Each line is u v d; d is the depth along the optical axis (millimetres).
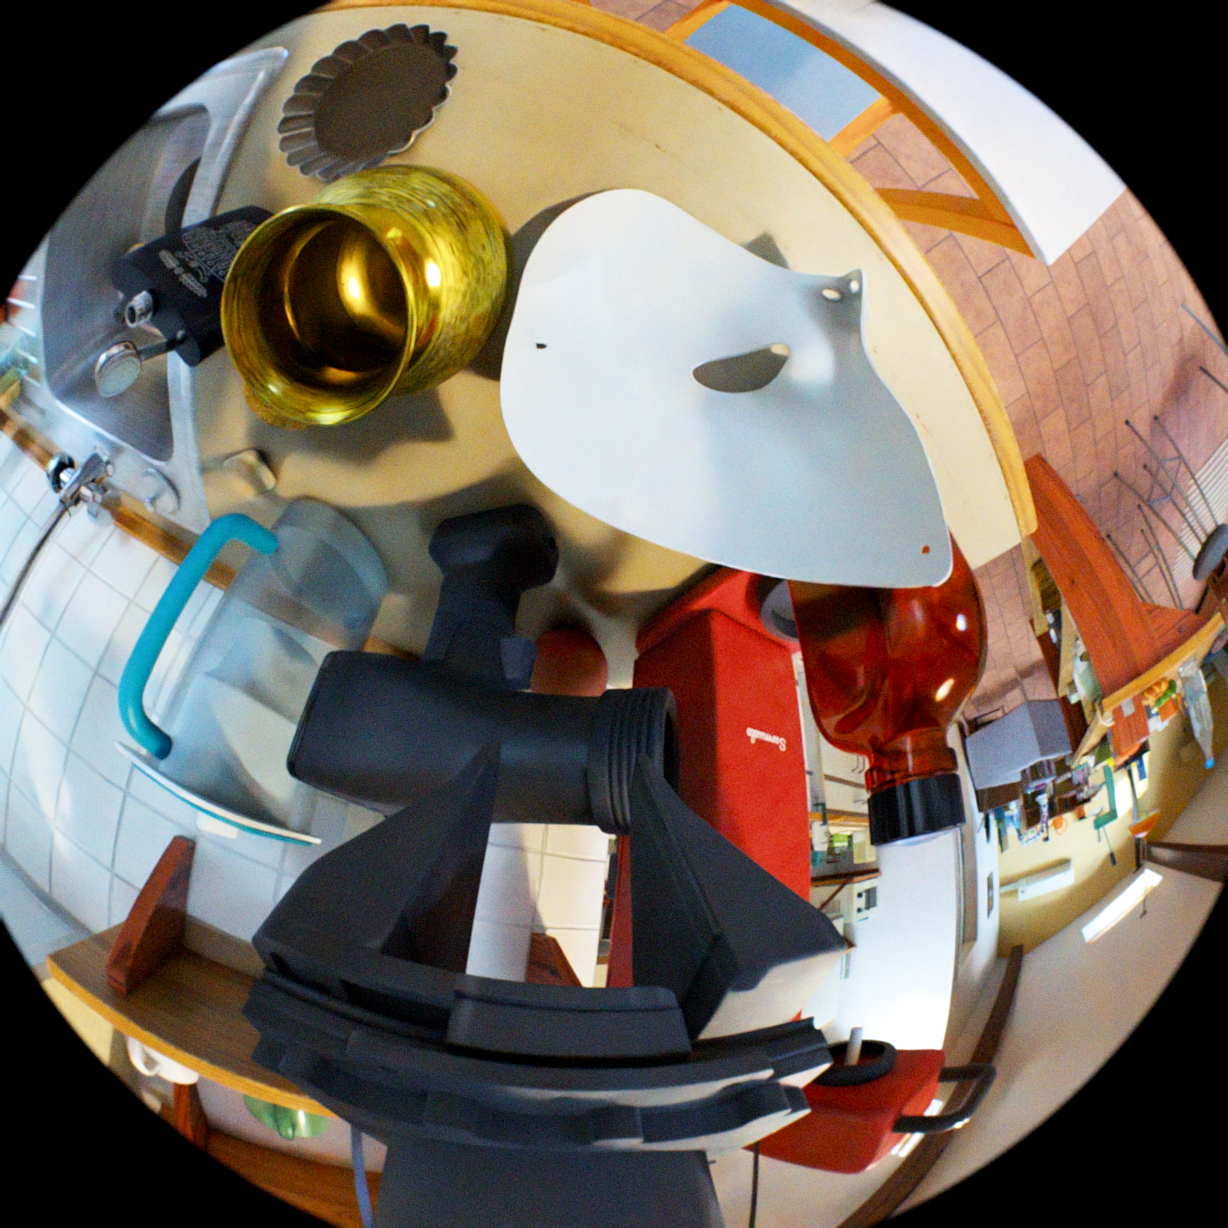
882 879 1989
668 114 80
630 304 141
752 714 285
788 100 221
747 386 194
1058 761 2858
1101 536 613
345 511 293
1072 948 1054
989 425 170
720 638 305
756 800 248
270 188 82
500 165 104
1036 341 572
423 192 78
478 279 109
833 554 112
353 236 118
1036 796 2954
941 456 199
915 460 95
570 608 376
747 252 125
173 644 298
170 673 286
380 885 50
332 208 58
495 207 102
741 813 237
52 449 165
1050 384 651
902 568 94
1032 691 2303
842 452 117
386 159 84
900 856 1974
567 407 135
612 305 140
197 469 244
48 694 147
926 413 180
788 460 131
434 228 87
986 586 1456
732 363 185
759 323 129
